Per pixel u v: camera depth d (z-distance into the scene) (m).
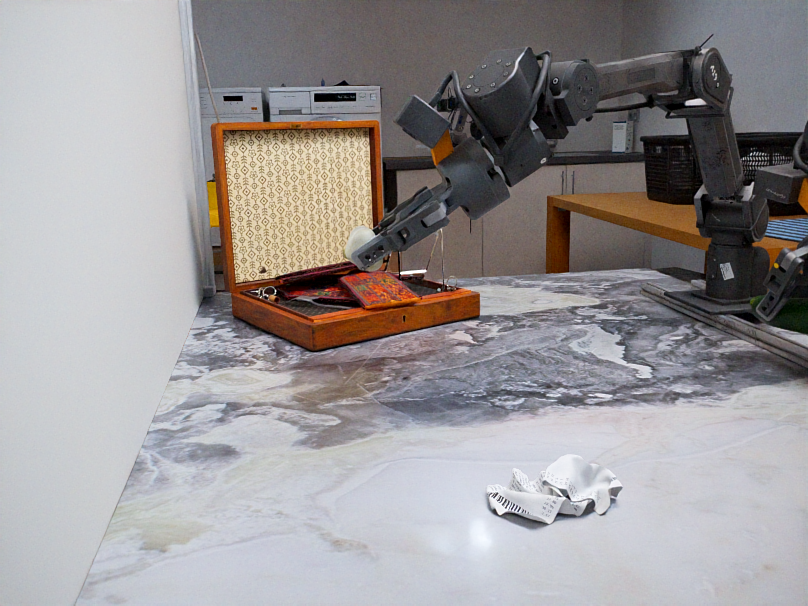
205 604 0.504
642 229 2.651
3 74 0.434
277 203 1.304
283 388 0.914
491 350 1.047
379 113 4.150
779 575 0.523
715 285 1.180
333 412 0.833
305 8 4.621
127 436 0.695
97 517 0.576
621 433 0.760
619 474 0.672
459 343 1.084
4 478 0.397
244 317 1.225
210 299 1.404
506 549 0.558
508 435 0.761
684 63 0.953
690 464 0.689
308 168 1.328
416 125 0.744
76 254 0.559
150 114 0.940
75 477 0.524
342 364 1.000
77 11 0.613
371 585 0.519
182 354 1.063
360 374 0.958
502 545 0.564
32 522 0.435
